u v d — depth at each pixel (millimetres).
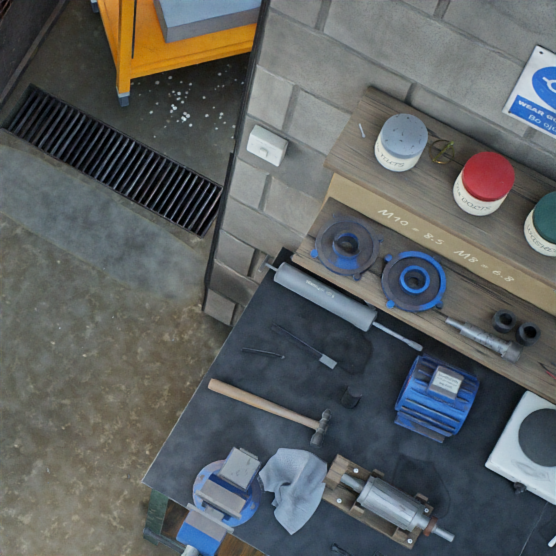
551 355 3441
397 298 3478
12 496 4640
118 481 4653
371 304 3876
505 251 2950
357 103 3158
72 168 4976
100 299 4832
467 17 2690
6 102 5042
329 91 3178
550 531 3733
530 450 3721
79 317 4814
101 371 4760
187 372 4758
